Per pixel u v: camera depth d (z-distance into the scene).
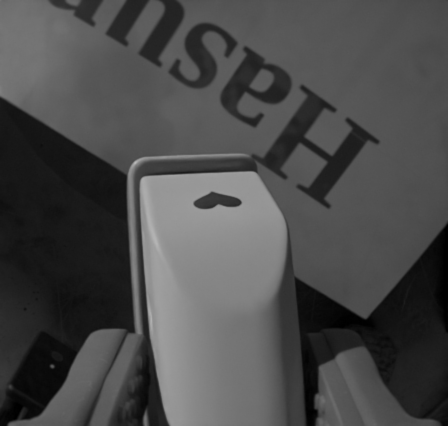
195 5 0.145
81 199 0.250
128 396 0.075
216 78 0.153
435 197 0.167
